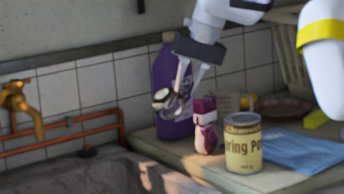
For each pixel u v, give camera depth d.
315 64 1.212
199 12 1.698
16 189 1.745
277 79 2.283
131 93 2.003
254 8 1.592
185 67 1.745
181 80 1.757
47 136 1.889
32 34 1.825
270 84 2.271
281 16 2.064
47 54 1.846
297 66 2.120
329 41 1.180
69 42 1.884
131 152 1.914
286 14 2.070
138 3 1.969
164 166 1.800
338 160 1.675
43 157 1.894
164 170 1.774
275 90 2.286
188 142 1.890
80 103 1.924
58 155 1.916
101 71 1.941
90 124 1.951
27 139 1.860
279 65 2.277
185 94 1.901
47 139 1.891
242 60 2.193
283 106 2.110
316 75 1.216
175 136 1.904
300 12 2.280
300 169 1.639
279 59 2.175
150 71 2.024
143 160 1.851
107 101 1.967
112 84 1.966
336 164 1.671
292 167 1.660
